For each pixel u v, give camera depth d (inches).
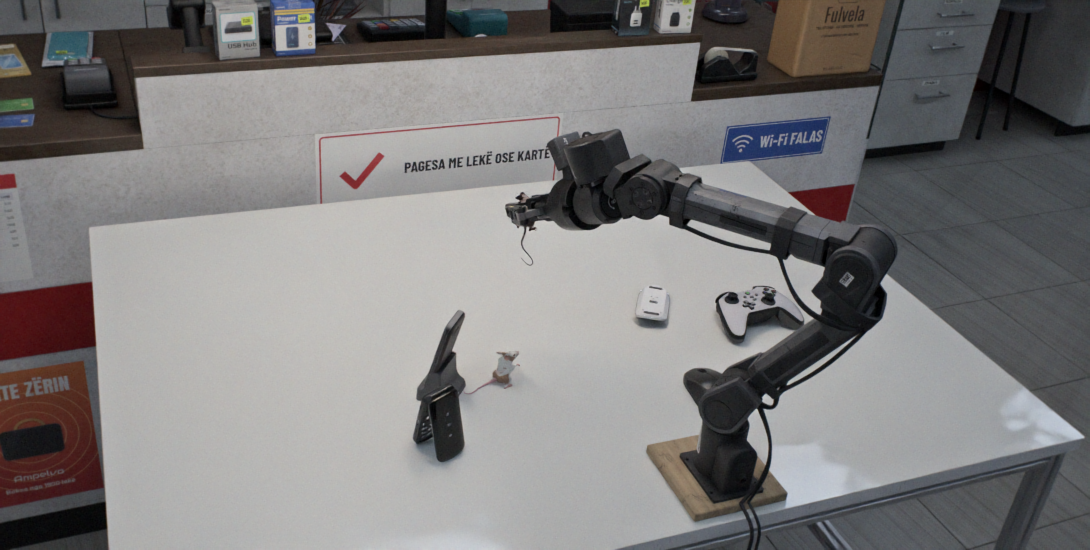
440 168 88.72
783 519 57.76
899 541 101.31
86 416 87.35
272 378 63.24
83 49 89.75
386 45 82.99
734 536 57.68
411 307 71.00
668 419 63.04
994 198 169.77
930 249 152.90
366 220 80.69
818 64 100.03
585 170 54.19
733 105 97.51
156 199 80.42
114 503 53.55
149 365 63.34
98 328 66.09
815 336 51.00
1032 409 67.02
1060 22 191.02
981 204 167.41
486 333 69.12
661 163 53.69
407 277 74.19
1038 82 197.17
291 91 80.32
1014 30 200.65
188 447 57.51
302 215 80.54
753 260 80.40
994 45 205.52
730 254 80.90
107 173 77.96
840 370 68.90
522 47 86.00
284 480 55.95
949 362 70.78
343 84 81.67
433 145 87.37
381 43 83.29
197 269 72.83
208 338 66.14
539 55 87.06
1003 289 144.69
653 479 58.41
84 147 76.28
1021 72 200.45
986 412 66.33
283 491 55.25
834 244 48.50
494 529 54.18
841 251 47.79
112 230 76.35
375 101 83.42
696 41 92.30
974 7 167.92
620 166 53.54
